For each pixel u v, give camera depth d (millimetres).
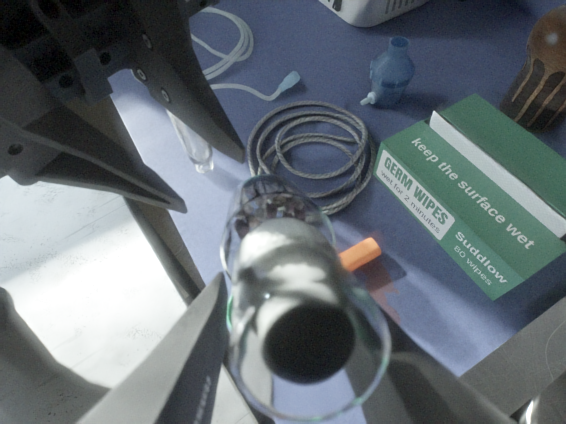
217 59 502
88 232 448
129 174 125
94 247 436
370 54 489
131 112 455
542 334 288
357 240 344
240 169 398
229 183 388
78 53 141
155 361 78
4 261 433
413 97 441
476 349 288
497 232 285
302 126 426
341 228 352
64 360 369
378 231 348
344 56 490
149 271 415
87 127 127
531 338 287
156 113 452
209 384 92
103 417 66
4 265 430
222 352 103
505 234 284
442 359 286
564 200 298
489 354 283
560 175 311
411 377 69
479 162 311
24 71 119
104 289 407
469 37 496
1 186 494
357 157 385
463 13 526
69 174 155
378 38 506
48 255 434
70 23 137
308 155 403
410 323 302
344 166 383
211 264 340
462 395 64
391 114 428
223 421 332
